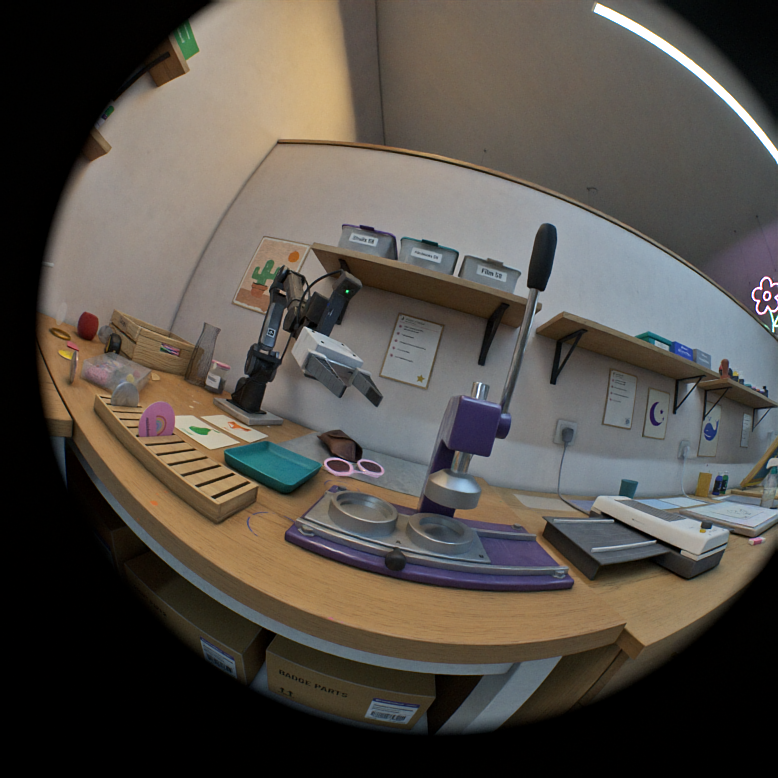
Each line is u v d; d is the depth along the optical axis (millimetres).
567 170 2251
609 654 114
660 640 85
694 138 1220
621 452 840
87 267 339
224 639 188
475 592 200
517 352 349
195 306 844
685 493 801
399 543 244
